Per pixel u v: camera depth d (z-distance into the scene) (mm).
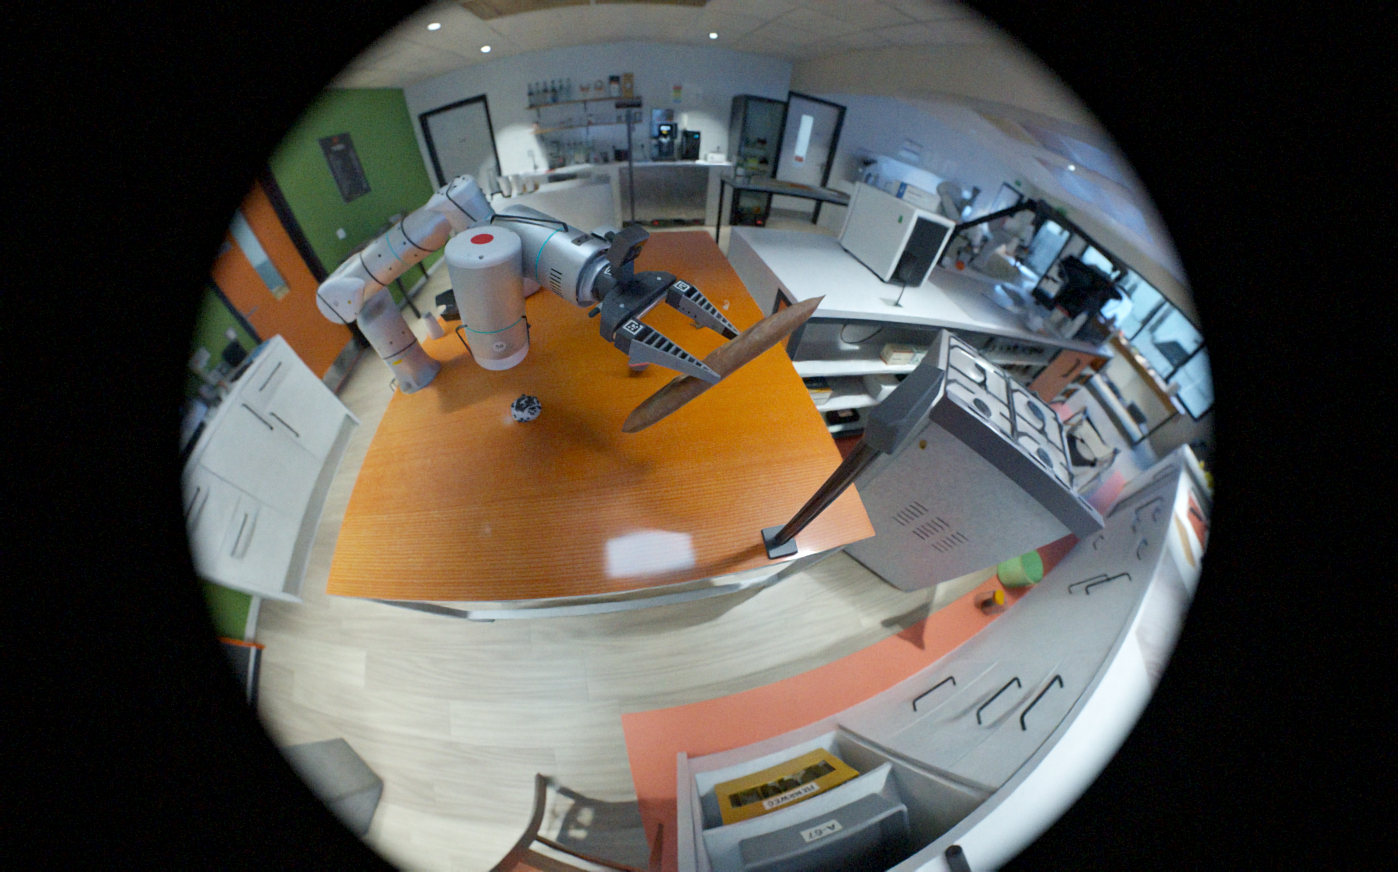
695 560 534
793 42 1602
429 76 1424
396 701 747
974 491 657
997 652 723
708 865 309
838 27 1089
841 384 1471
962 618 1126
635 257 334
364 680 749
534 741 799
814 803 436
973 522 710
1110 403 2704
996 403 720
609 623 1112
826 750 700
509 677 930
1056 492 461
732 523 579
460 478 585
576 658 1016
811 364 1169
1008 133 1728
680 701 957
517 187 1810
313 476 1096
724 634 1118
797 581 1255
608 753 814
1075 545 1322
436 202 386
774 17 1152
